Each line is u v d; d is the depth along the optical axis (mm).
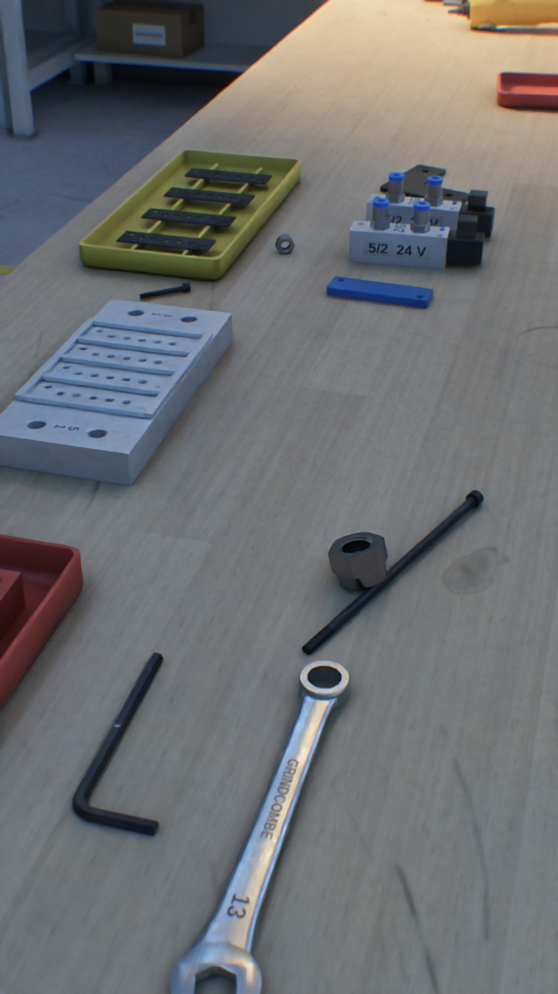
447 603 577
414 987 405
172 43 4219
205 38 4532
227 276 902
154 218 970
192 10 4238
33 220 3428
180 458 686
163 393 700
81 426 674
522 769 487
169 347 749
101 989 404
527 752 495
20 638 520
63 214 3468
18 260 3184
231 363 784
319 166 1115
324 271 910
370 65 1423
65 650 547
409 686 528
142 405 695
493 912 430
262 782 481
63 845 454
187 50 4259
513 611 572
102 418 682
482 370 777
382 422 721
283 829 454
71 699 520
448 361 788
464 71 1401
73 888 438
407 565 598
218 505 646
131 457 656
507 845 455
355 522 633
